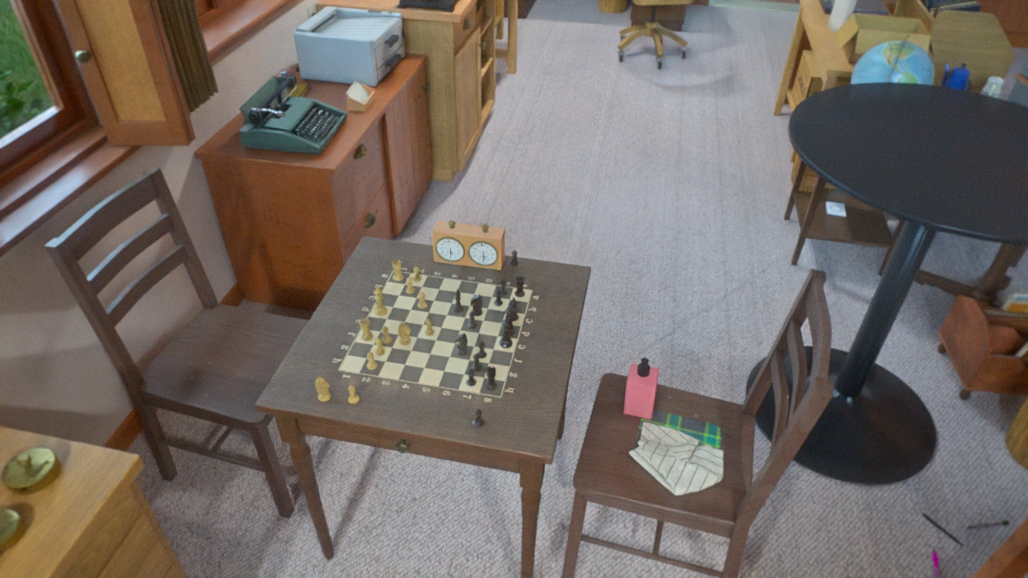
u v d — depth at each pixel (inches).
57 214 78.85
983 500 89.93
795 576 81.92
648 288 122.84
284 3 117.37
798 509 88.86
